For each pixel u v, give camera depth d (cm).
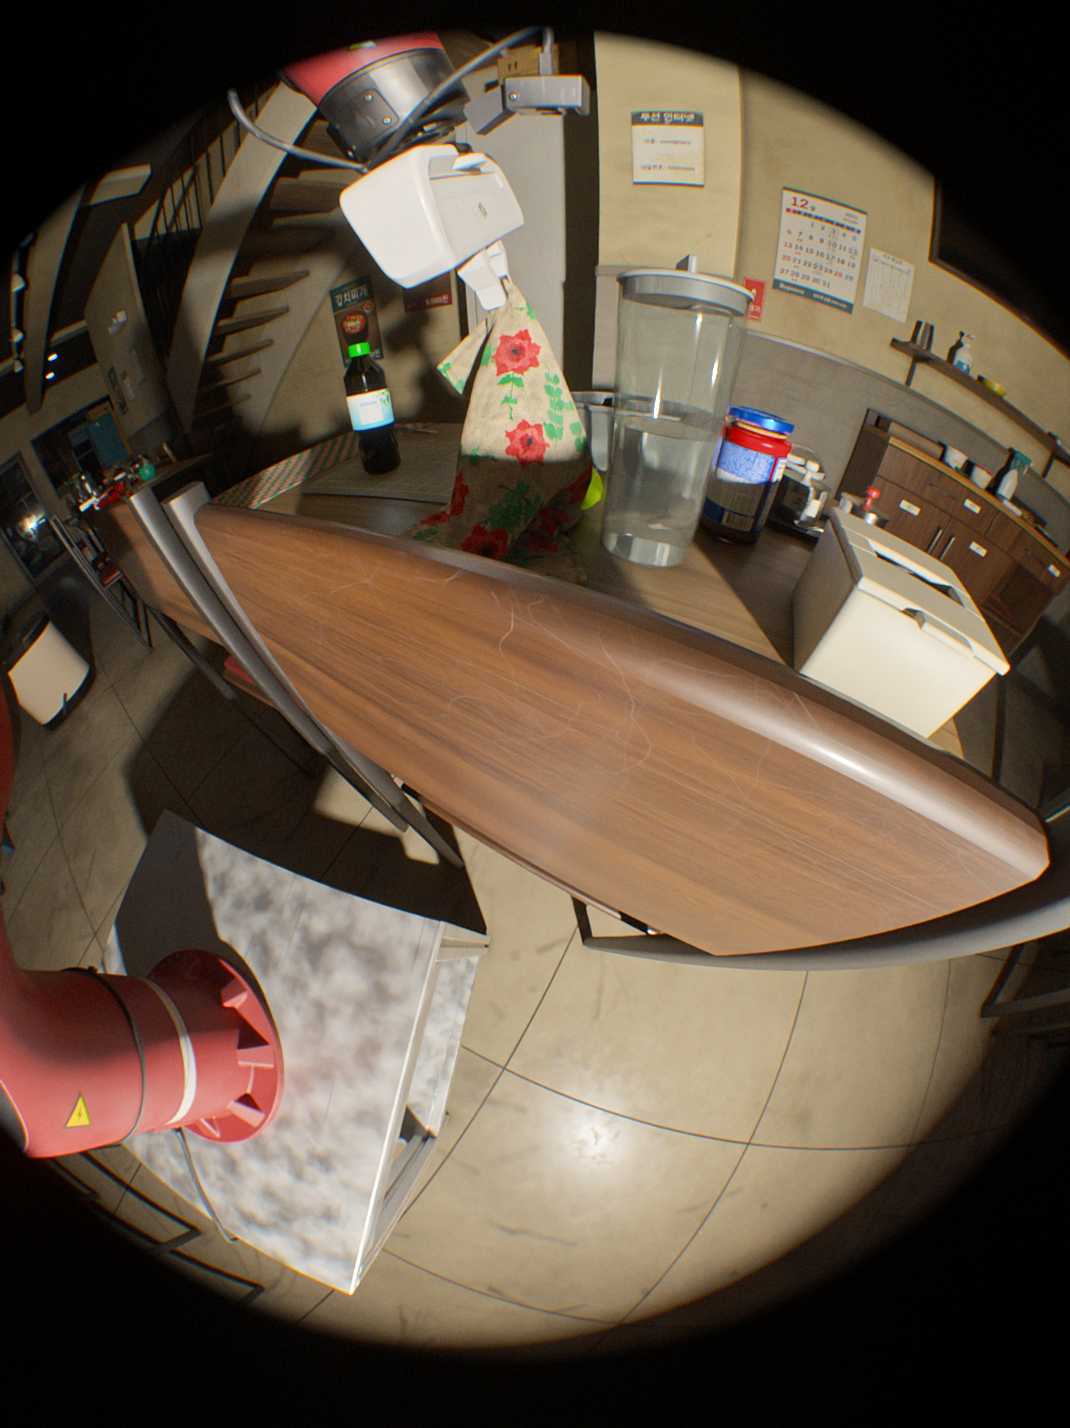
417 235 9.3
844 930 7.5
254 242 80.3
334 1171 13.9
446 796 19.4
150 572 29.9
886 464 82.0
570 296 81.9
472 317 99.0
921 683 15.2
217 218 50.1
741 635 24.5
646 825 9.4
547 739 9.0
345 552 8.3
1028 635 85.9
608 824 10.6
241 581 14.5
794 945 10.0
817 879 6.7
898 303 47.2
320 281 135.1
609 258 46.3
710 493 31.9
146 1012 13.4
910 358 61.3
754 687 5.1
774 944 10.8
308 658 16.2
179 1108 10.4
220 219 51.0
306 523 9.5
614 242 42.8
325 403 219.4
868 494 30.5
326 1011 24.0
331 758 54.4
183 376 137.8
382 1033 23.2
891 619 14.6
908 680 15.8
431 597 7.5
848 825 5.1
